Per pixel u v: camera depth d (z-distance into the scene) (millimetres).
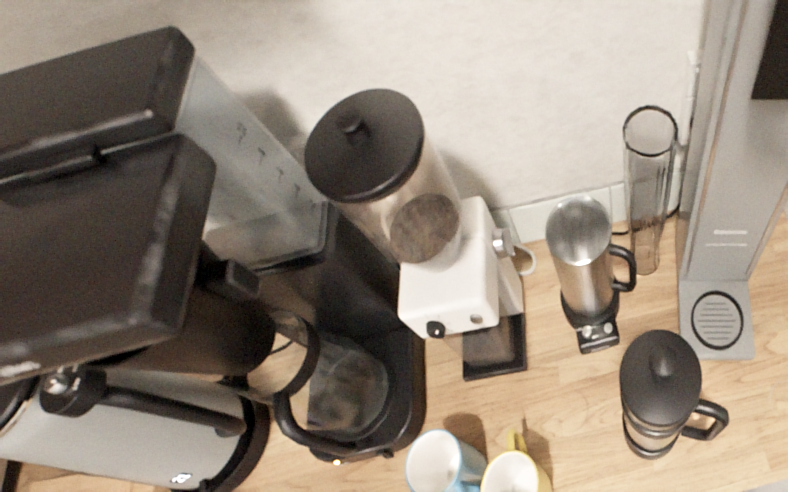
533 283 574
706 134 338
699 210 417
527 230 570
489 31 346
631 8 356
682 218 499
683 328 524
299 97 353
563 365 535
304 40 317
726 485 485
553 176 506
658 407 318
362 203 271
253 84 334
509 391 526
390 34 329
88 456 355
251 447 489
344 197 257
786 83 290
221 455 463
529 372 533
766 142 341
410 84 368
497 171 479
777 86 292
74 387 306
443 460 477
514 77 386
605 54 387
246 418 492
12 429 303
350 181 259
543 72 389
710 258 496
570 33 363
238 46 308
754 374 527
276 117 362
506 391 526
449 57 356
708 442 501
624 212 585
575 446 503
